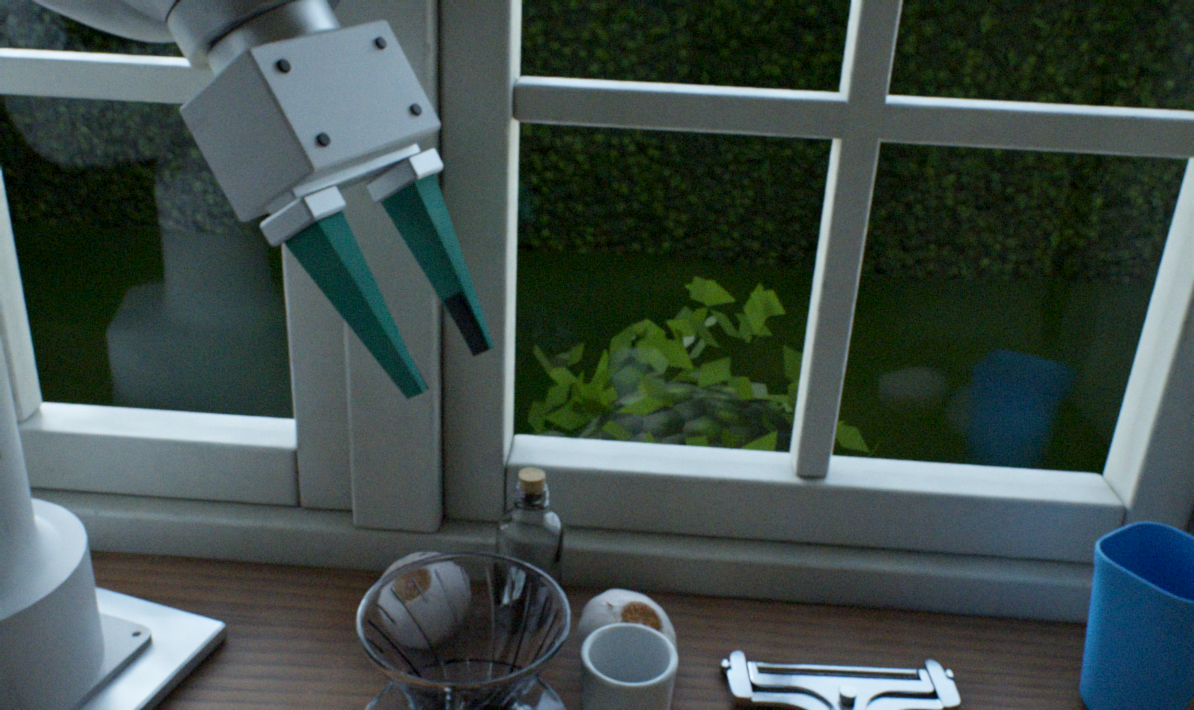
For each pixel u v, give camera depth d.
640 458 0.678
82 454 0.682
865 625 0.645
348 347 0.619
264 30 0.457
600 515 0.675
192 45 0.461
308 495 0.682
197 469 0.681
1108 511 0.650
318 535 0.672
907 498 0.655
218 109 0.458
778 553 0.664
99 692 0.550
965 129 0.574
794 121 0.578
